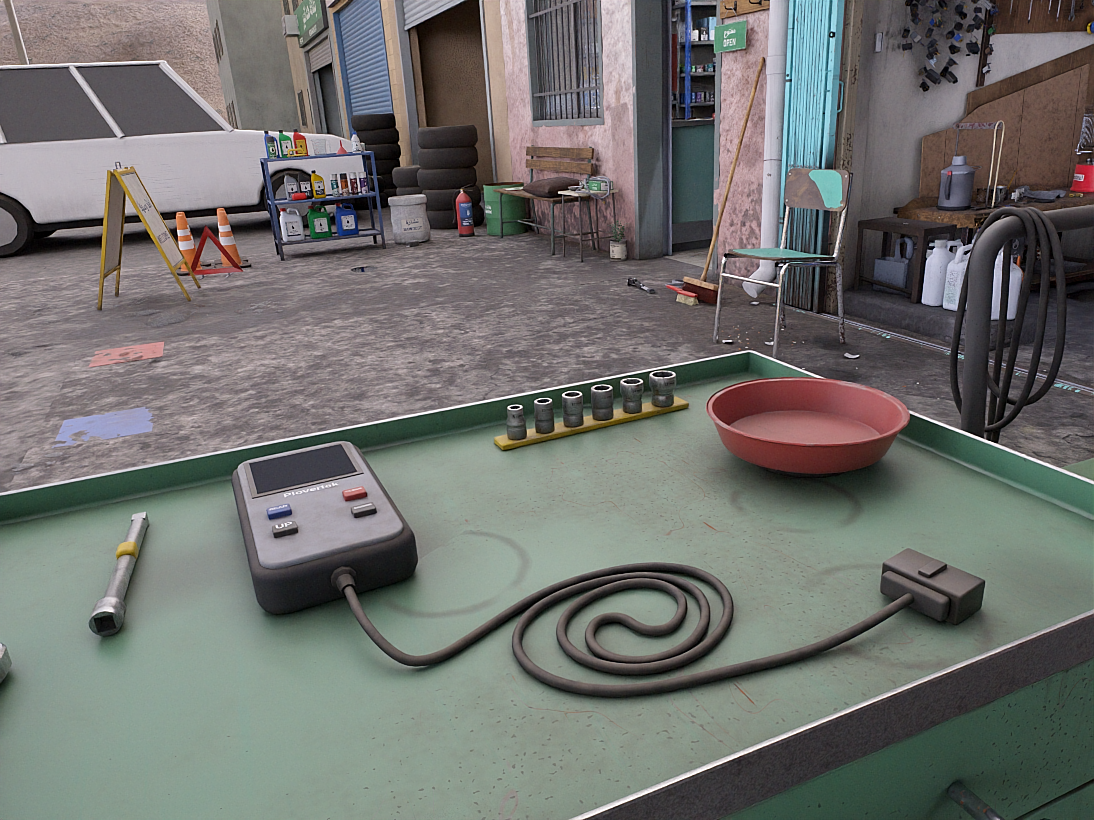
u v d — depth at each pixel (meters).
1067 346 3.382
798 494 0.581
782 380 0.695
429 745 0.368
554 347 3.823
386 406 3.162
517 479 0.633
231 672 0.426
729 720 0.372
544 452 0.680
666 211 5.944
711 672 0.396
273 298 5.342
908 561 0.455
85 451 2.880
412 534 0.502
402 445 0.713
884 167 4.183
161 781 0.357
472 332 4.183
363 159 7.276
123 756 0.372
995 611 0.438
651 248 5.925
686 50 7.695
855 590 0.464
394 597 0.485
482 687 0.403
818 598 0.459
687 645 0.418
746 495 0.585
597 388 0.731
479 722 0.380
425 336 4.162
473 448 0.698
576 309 4.549
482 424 0.745
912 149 4.219
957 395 0.955
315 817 0.333
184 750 0.374
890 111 4.086
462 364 3.643
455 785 0.345
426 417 0.721
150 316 5.025
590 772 0.347
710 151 5.984
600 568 0.502
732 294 4.681
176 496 0.639
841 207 3.411
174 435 2.985
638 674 0.404
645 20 5.364
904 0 3.911
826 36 3.688
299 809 0.338
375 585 0.489
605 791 0.337
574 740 0.366
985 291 0.843
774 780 0.333
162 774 0.360
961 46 4.134
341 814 0.334
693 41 7.680
